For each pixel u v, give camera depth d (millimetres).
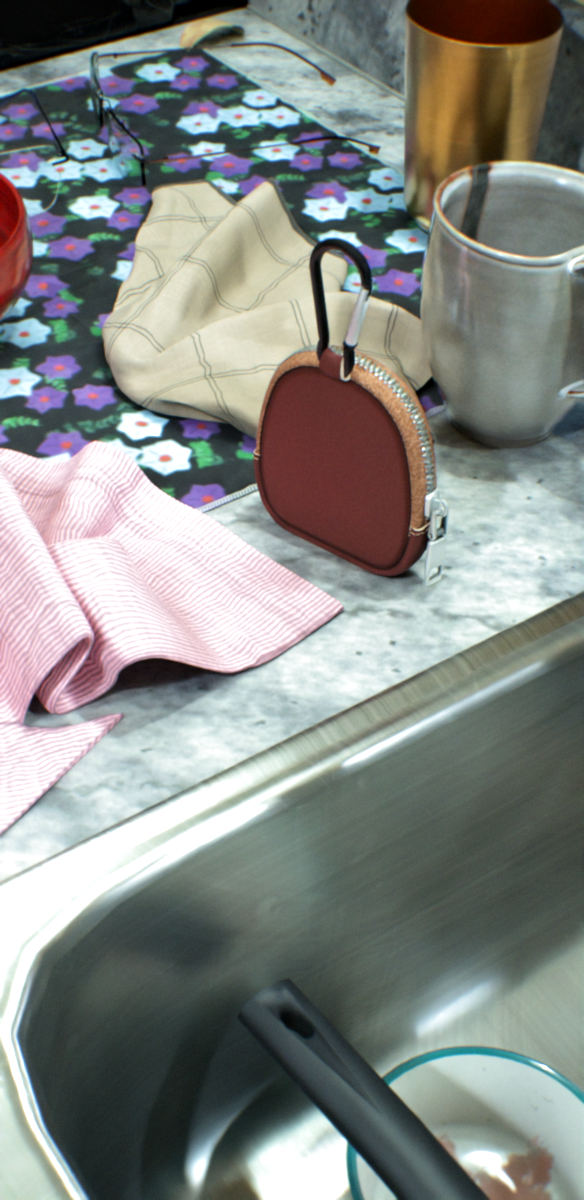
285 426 735
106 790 656
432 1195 616
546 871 791
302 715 688
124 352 839
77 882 620
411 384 853
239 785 656
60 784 657
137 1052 668
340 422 714
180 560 746
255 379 827
